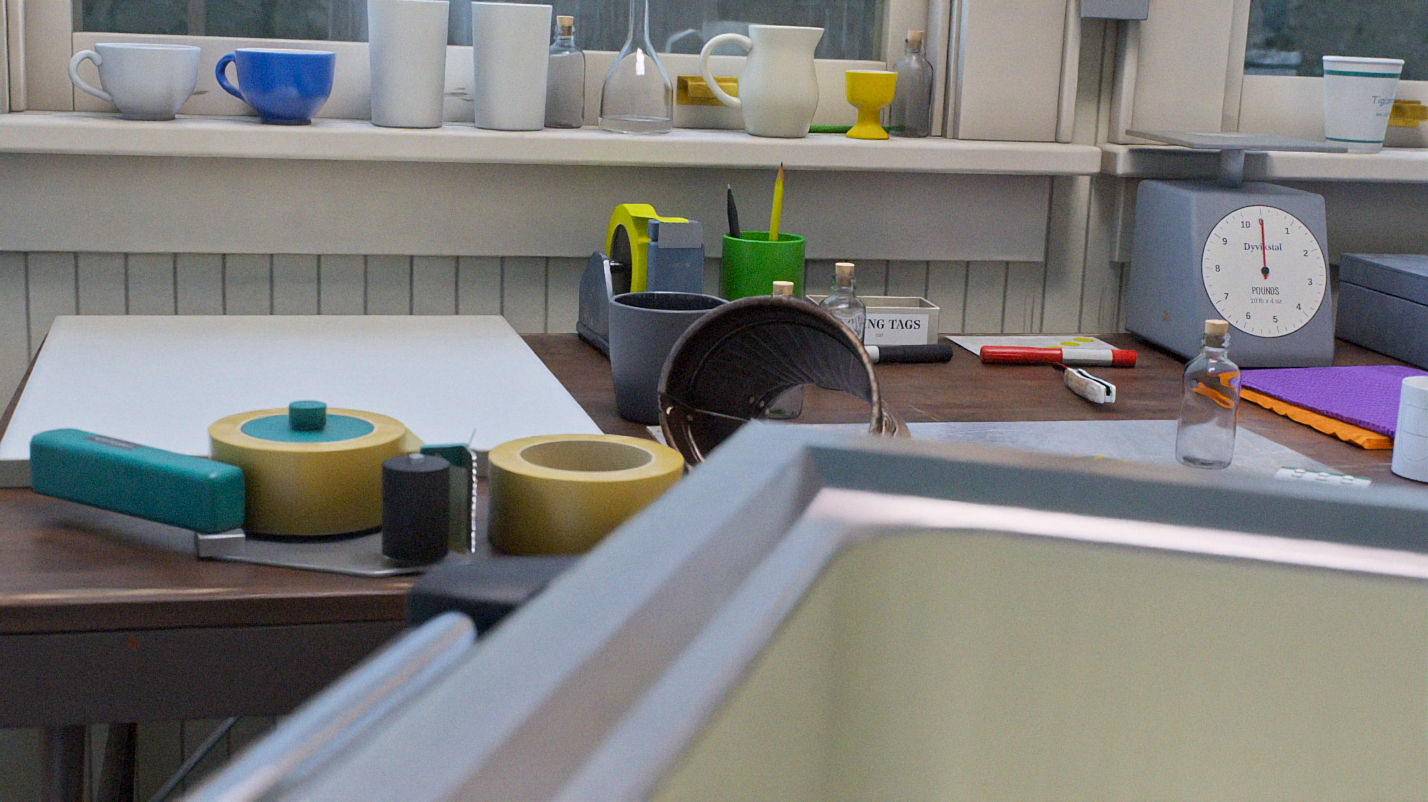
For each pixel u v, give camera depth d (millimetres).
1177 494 554
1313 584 527
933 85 1832
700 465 551
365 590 973
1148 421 1446
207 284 1694
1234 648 536
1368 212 1939
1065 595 546
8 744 1740
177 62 1595
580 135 1682
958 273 1864
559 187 1734
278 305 1713
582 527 1027
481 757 335
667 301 1427
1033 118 1828
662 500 510
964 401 1503
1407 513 539
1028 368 1653
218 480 1006
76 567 989
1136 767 550
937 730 561
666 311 1343
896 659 552
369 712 472
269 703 970
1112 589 542
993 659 556
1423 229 1959
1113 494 558
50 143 1575
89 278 1669
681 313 1343
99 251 1650
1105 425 1425
